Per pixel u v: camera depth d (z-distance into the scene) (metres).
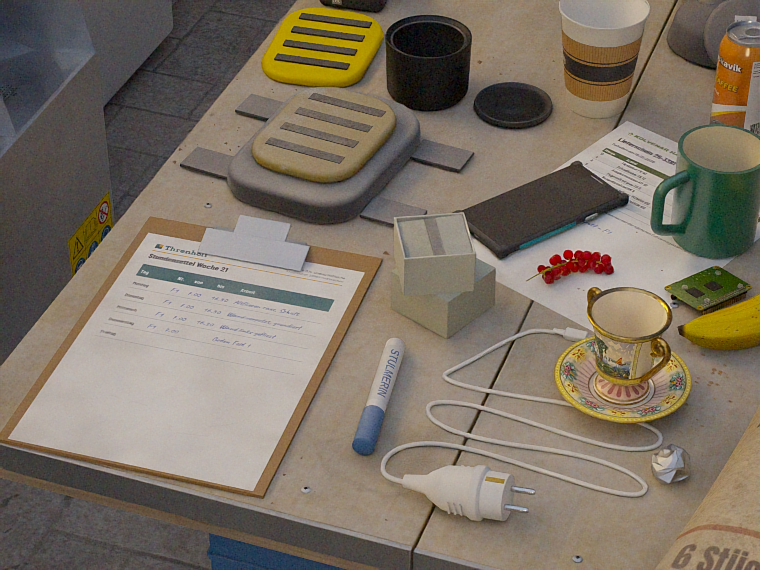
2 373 1.583
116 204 3.065
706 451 1.508
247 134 1.878
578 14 1.900
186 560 2.429
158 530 2.472
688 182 1.677
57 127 2.546
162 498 1.482
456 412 1.545
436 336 1.624
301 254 1.698
